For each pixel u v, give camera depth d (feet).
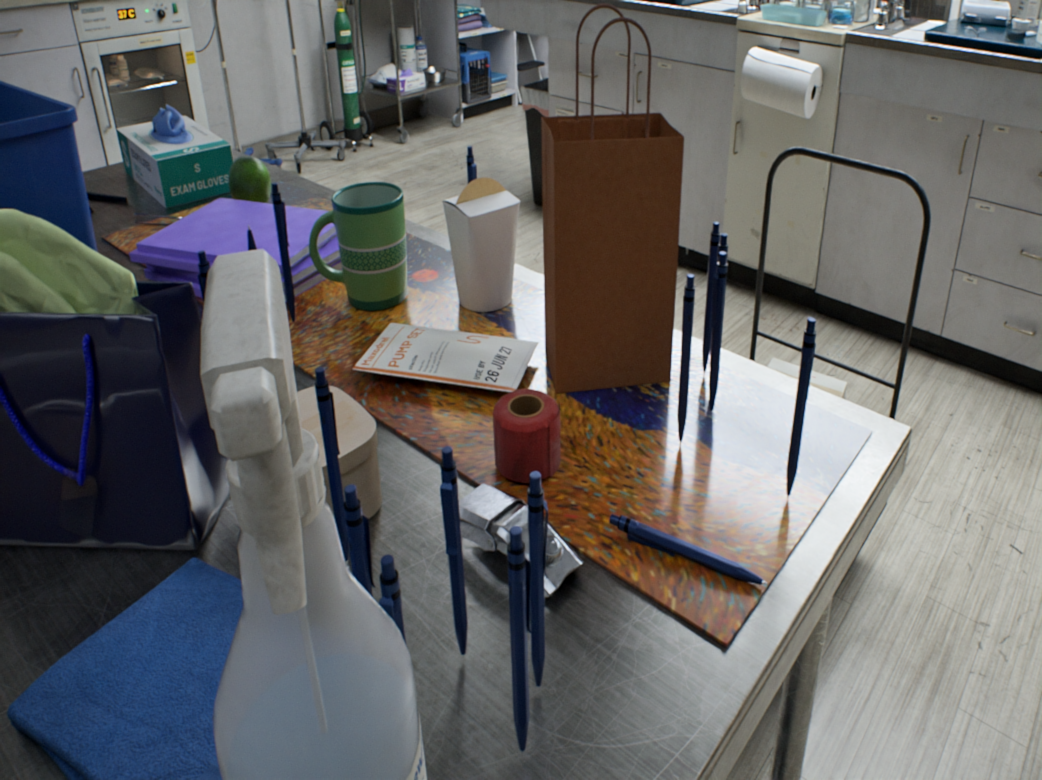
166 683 1.619
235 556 2.037
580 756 1.600
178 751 1.499
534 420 2.228
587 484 2.297
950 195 9.021
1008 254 8.810
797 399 2.121
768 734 5.429
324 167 15.493
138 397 1.911
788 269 10.568
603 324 2.621
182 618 1.763
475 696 1.711
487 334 3.021
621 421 2.563
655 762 1.593
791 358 9.697
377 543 2.091
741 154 10.490
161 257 3.222
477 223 2.994
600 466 2.367
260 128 15.651
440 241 3.796
